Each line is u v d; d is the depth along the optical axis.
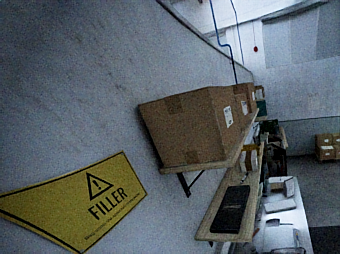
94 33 0.358
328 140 3.870
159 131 0.455
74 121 0.301
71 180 0.286
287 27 3.108
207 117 0.420
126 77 0.414
